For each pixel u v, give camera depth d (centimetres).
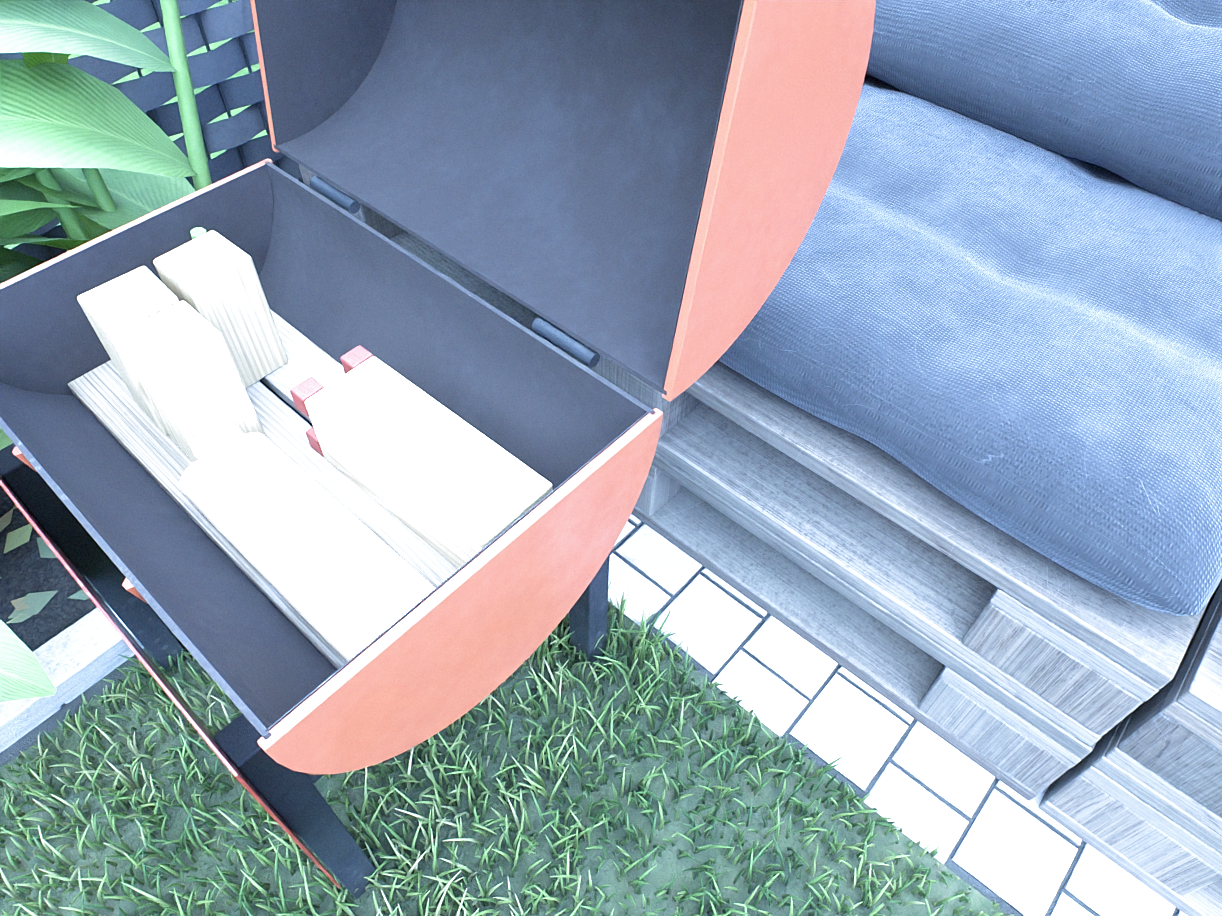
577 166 70.6
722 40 60.4
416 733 56.5
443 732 90.8
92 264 71.2
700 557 104.6
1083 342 73.2
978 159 92.7
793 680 96.0
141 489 68.1
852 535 88.9
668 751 90.1
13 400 68.5
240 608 60.6
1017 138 96.7
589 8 66.8
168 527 65.2
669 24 62.7
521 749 88.9
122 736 89.3
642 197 67.7
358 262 76.2
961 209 87.4
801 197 57.9
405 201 73.4
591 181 69.9
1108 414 67.4
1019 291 79.7
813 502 91.5
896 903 80.8
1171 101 83.7
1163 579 63.1
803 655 98.1
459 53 76.8
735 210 51.5
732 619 100.9
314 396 65.0
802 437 81.2
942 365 72.0
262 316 72.1
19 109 74.6
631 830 83.3
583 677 94.3
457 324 70.3
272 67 74.2
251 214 80.5
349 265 77.2
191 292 65.6
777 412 83.2
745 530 106.6
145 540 61.2
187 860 81.6
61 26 73.0
